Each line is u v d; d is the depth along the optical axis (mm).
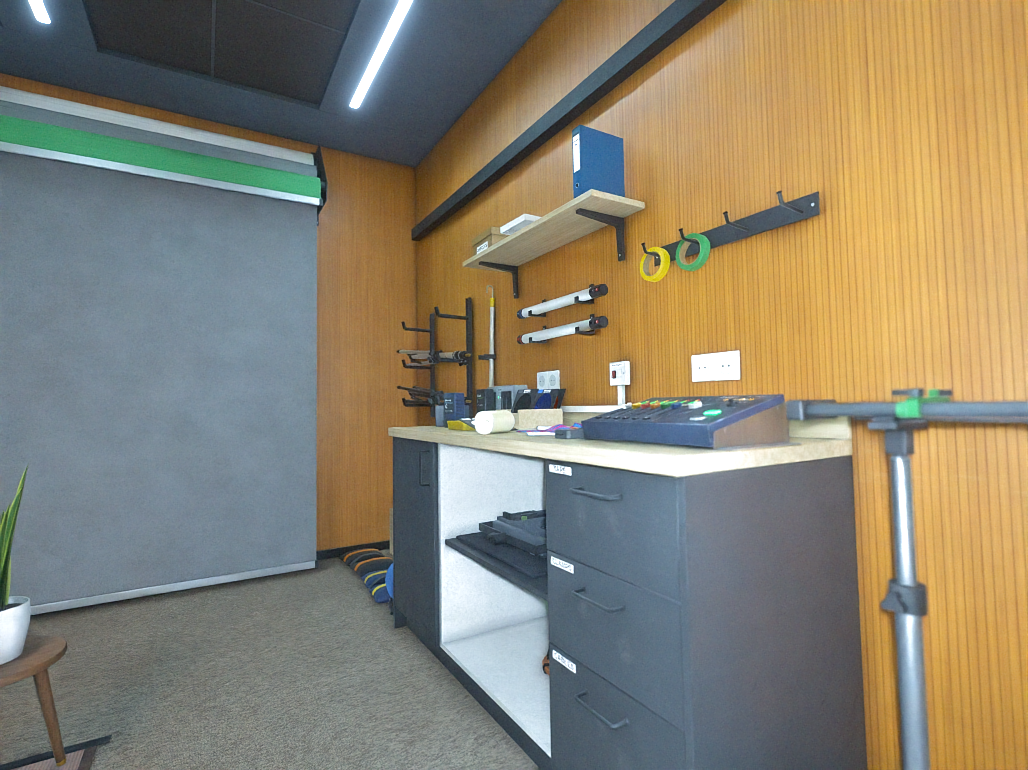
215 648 2171
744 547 1013
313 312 3196
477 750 1502
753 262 1482
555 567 1275
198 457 2849
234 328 2971
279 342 3089
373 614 2497
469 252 3084
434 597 1938
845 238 1270
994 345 1028
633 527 1046
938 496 1103
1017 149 1002
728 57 1561
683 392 1694
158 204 2814
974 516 1052
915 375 1142
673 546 956
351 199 3636
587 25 2145
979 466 1046
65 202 2613
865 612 1222
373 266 3692
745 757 983
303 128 3315
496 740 1545
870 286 1221
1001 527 1016
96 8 2334
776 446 1086
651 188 1826
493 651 1854
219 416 2910
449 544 1911
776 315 1421
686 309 1687
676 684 947
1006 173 1015
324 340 3495
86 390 2617
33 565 2483
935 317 1111
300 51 2639
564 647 1240
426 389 3406
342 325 3560
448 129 3357
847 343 1263
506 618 2064
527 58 2546
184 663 2047
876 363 1208
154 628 2380
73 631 2362
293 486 3088
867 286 1226
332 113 3152
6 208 2498
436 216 3375
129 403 2704
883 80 1202
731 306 1543
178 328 2832
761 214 1441
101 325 2661
